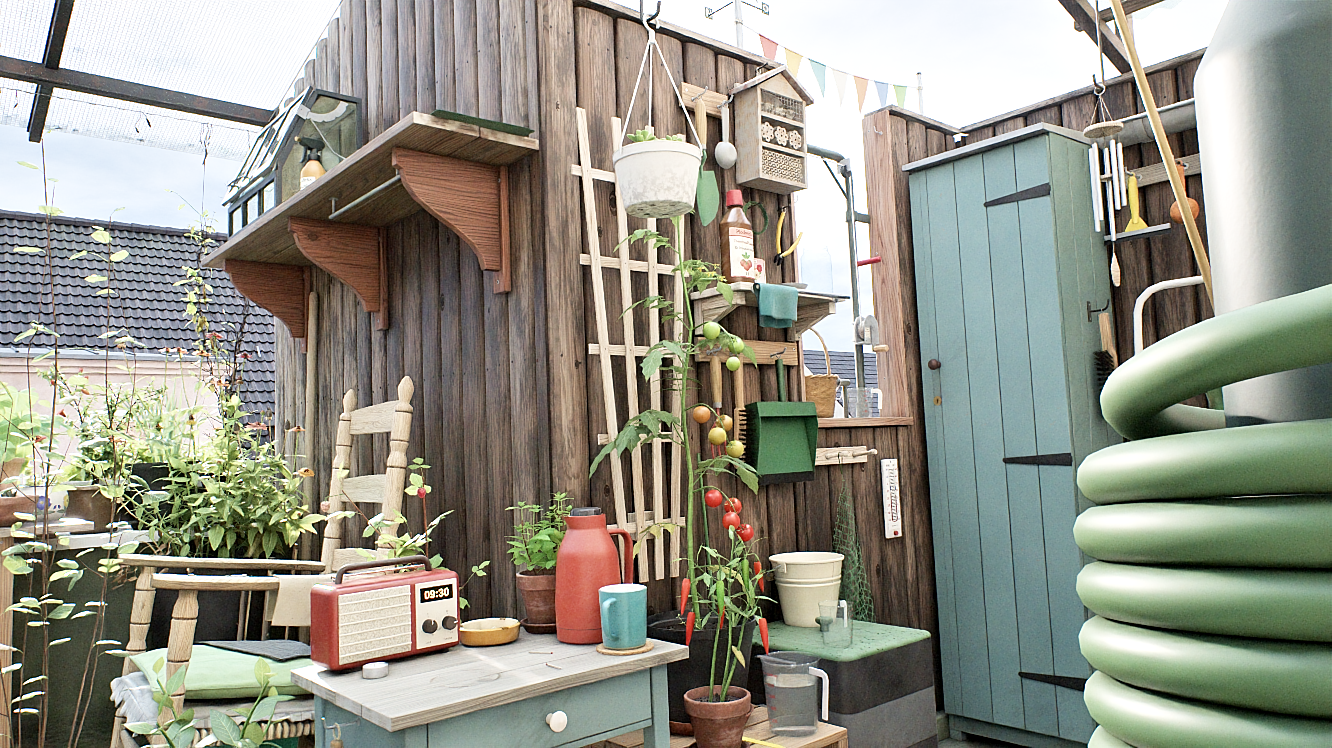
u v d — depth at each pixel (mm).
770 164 2342
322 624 1466
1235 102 159
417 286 2457
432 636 1560
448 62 2343
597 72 2092
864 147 2909
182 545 2642
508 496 2073
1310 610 124
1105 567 161
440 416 2343
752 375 2339
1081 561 2419
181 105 3148
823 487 2484
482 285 2201
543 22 2011
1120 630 155
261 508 2628
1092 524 161
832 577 2169
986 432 2627
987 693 2606
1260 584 130
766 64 2418
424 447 2419
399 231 2558
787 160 2388
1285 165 150
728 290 2076
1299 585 126
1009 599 2562
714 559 2197
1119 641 153
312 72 3117
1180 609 139
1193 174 2539
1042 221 2514
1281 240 151
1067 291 2508
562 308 1967
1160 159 2619
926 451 2829
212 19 2914
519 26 2081
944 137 3080
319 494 2993
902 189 2871
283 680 1893
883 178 2851
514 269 2065
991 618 2602
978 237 2661
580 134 1984
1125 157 2696
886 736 1917
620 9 2138
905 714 1967
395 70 2599
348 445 2428
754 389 2340
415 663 1512
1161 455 142
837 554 2265
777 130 2364
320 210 2393
